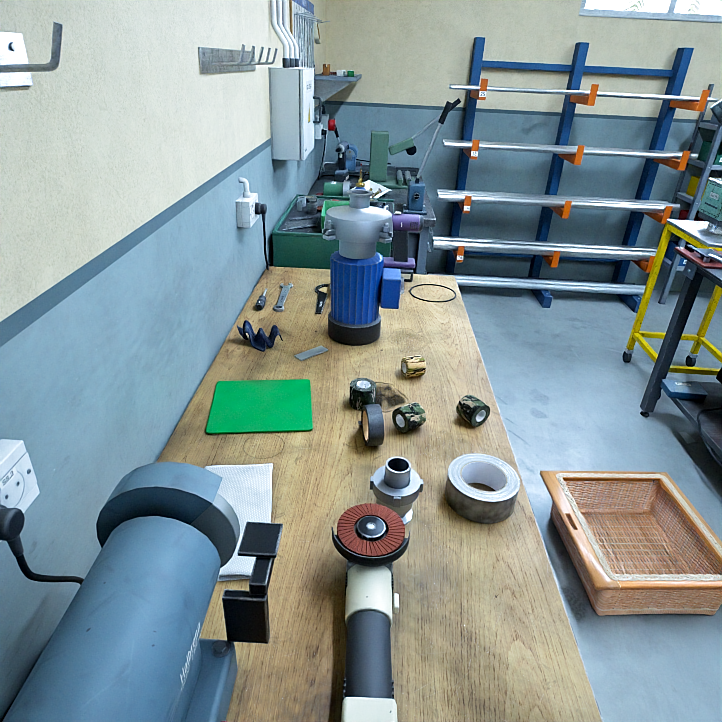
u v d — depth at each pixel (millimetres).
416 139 3906
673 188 4006
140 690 444
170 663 481
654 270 2979
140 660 458
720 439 2277
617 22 3519
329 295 1755
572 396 2903
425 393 1260
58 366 687
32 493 582
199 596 548
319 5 3175
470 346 1481
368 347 1449
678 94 3613
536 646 721
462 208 3716
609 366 3217
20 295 606
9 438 599
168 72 989
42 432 660
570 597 1795
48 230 651
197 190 1184
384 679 622
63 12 657
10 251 585
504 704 653
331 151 3966
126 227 856
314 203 2253
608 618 1732
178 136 1056
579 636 1672
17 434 613
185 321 1154
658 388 2675
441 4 3506
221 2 1284
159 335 1014
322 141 3770
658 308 4051
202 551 578
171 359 1084
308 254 2016
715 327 3789
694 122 3787
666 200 4050
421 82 3728
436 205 4128
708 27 3514
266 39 1797
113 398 843
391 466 890
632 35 3550
